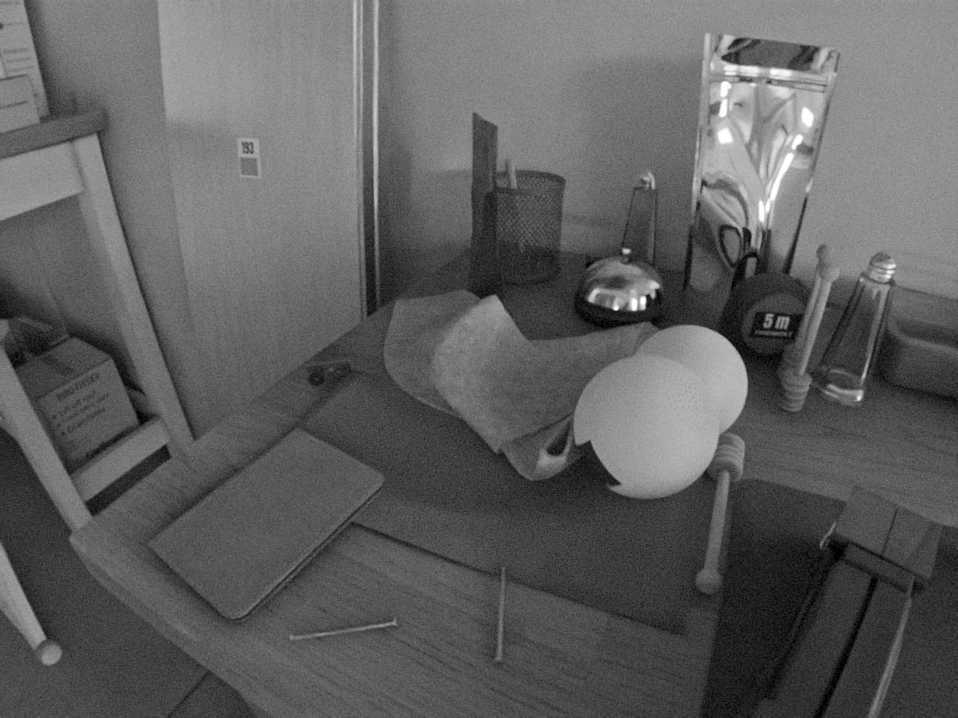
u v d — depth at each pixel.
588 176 0.588
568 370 0.389
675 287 0.551
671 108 0.515
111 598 1.012
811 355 0.437
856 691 0.148
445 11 0.564
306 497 0.289
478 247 0.485
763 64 0.398
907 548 0.199
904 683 0.195
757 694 0.159
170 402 1.234
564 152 0.587
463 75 0.593
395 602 0.248
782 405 0.373
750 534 0.276
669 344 0.315
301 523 0.274
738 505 0.294
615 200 0.587
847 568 0.190
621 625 0.237
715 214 0.444
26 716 0.770
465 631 0.236
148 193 0.962
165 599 0.242
